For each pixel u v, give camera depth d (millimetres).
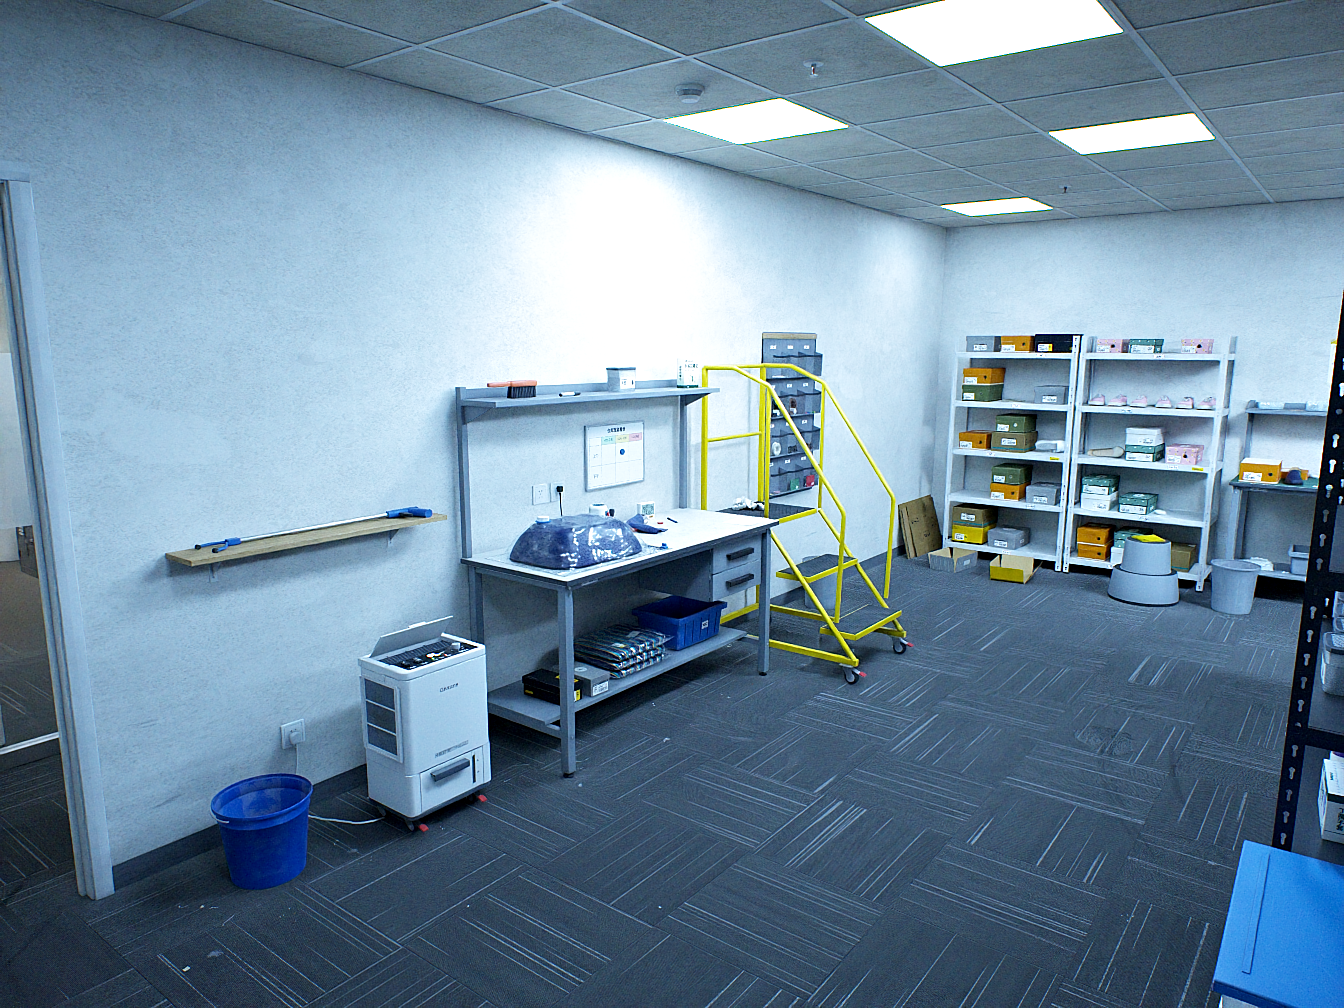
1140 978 2438
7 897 2787
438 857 3008
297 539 3029
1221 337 6296
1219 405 6010
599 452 4344
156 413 2766
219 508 2950
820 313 5889
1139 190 5519
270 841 2796
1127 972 2461
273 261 3001
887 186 5408
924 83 3280
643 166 4384
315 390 3169
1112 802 3377
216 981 2421
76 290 2563
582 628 4406
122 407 2690
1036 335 6672
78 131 2524
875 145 4300
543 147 3871
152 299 2722
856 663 4512
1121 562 6111
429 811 3134
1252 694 4423
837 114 3723
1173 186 5395
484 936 2607
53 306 2524
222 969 2468
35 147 2450
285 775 3028
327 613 3303
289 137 2997
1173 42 2830
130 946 2561
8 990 2387
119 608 2745
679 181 4612
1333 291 5886
